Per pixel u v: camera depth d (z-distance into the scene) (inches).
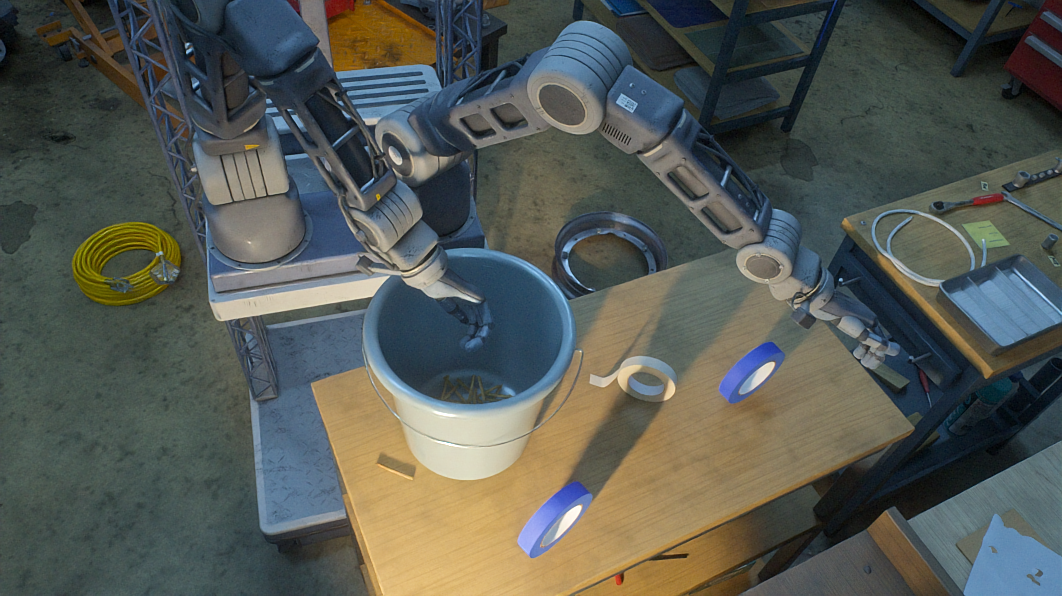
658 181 118.00
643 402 51.86
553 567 44.14
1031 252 66.39
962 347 59.49
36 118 113.54
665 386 50.10
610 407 51.36
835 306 39.53
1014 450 92.95
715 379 53.65
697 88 123.64
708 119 117.28
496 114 39.38
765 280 38.69
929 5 146.68
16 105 114.92
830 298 39.41
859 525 84.70
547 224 109.77
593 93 33.71
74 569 73.86
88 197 104.57
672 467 48.96
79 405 84.83
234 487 80.58
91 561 74.48
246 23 30.88
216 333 92.57
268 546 77.03
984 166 128.38
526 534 41.63
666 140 34.74
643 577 58.68
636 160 120.68
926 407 88.45
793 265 37.83
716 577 59.95
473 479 46.53
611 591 57.77
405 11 111.14
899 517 44.34
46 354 88.50
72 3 116.50
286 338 84.46
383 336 42.37
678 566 59.50
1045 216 69.27
